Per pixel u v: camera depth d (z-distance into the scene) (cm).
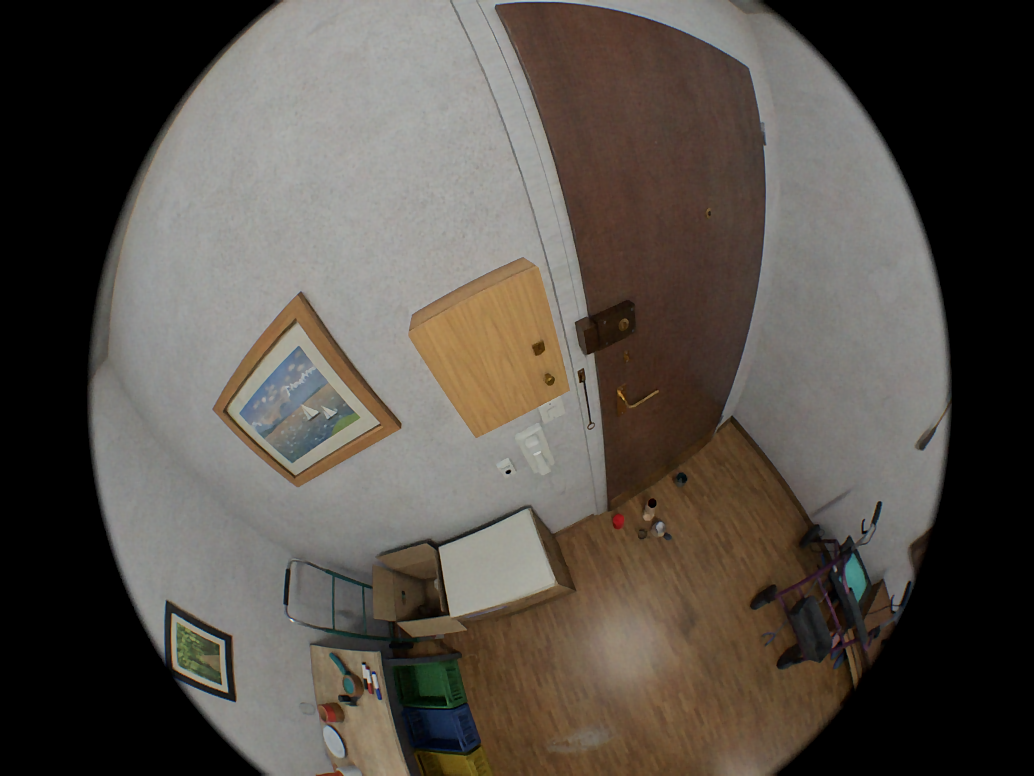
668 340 71.1
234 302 28.2
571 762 43.5
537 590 77.6
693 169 38.8
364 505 78.5
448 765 45.5
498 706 80.8
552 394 60.0
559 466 97.7
